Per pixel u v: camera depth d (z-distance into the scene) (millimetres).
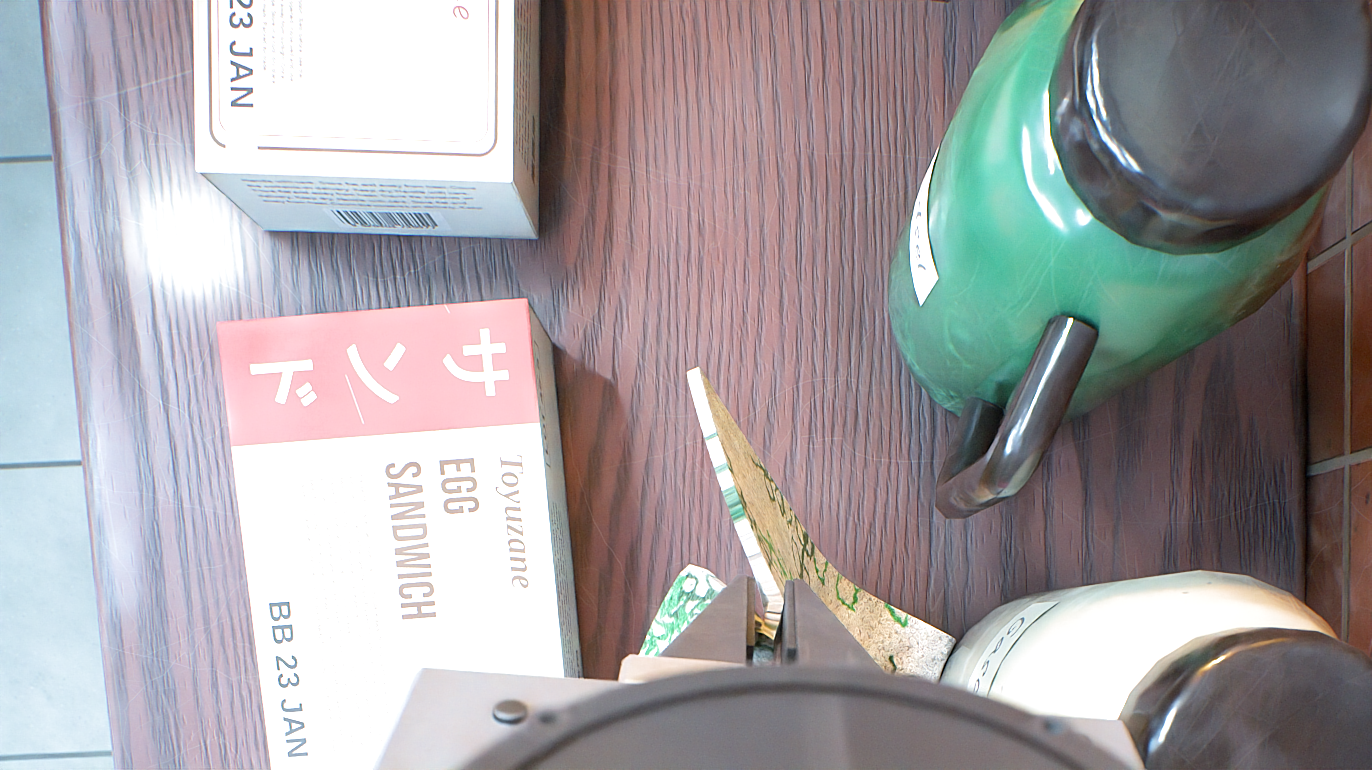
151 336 423
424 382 375
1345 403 415
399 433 376
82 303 421
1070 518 440
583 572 437
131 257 419
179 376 425
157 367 424
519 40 375
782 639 276
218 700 438
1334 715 263
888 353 431
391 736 199
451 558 381
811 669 95
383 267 422
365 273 422
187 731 439
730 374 431
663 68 418
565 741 86
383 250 422
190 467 428
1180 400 437
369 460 377
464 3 362
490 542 381
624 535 436
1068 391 300
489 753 85
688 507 436
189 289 421
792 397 432
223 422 427
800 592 275
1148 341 300
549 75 417
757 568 285
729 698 91
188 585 433
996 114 282
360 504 378
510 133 367
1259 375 436
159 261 420
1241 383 436
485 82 365
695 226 424
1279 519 443
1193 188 249
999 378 364
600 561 437
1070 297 291
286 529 379
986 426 391
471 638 384
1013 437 303
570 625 414
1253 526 443
